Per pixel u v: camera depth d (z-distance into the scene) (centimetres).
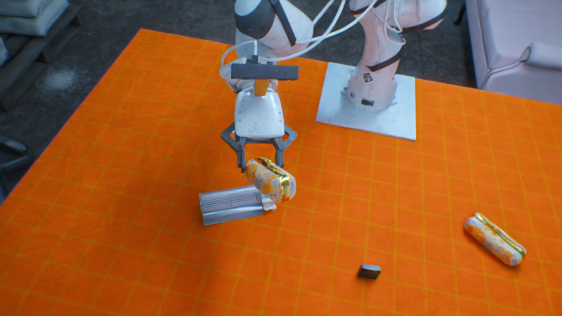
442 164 121.3
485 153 125.4
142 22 301.6
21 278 91.1
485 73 234.2
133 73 139.2
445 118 134.6
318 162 118.7
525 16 248.3
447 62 293.8
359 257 99.8
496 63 227.2
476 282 97.5
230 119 127.8
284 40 82.2
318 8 330.9
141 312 88.0
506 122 135.3
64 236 98.3
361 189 113.3
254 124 83.2
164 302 89.7
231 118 128.1
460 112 137.0
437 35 316.2
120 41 284.7
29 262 93.6
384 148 124.0
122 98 130.8
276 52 87.3
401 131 127.9
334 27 314.1
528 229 108.3
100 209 103.8
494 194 115.2
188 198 107.7
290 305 91.0
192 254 97.5
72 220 101.3
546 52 205.0
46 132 226.0
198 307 89.4
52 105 239.9
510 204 113.3
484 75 235.0
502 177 119.6
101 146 117.3
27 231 98.6
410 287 95.6
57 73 258.6
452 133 130.2
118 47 280.1
